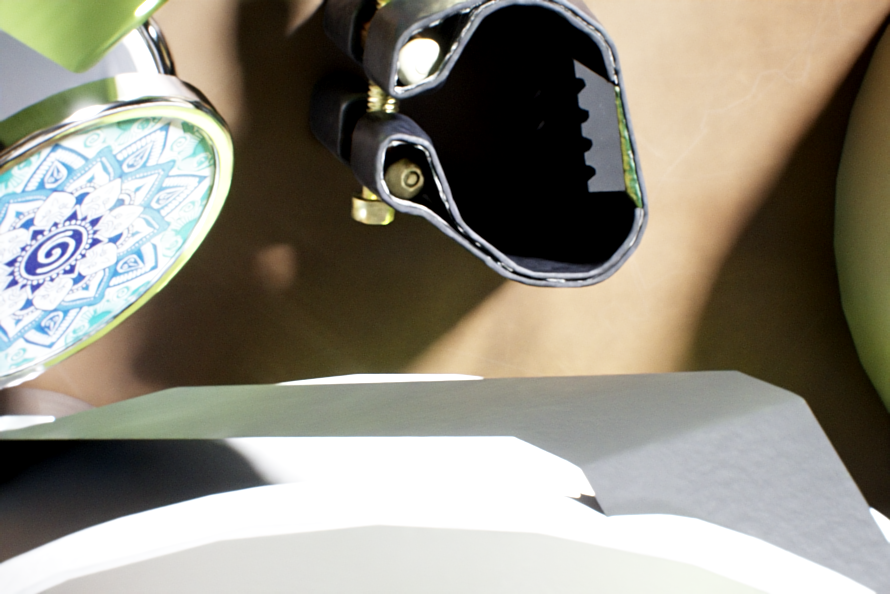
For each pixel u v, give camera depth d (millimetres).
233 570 103
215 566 104
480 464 144
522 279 311
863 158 340
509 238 333
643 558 106
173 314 332
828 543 114
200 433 133
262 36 322
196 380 335
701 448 113
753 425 115
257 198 329
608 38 304
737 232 347
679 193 343
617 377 126
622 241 314
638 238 313
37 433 146
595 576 103
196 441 150
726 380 119
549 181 338
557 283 313
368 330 339
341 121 317
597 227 324
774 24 338
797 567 110
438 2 300
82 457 154
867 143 339
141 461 149
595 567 104
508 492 110
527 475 143
